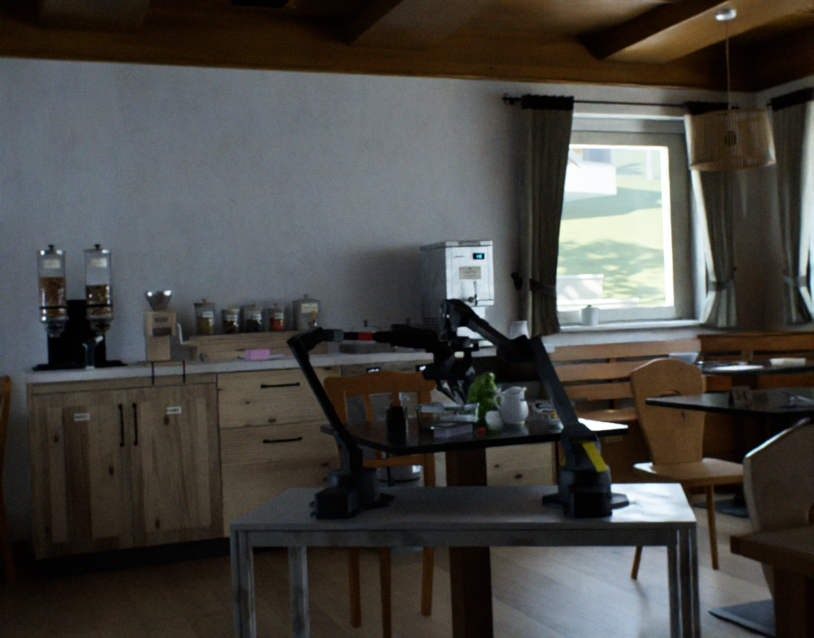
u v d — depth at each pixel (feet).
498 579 13.970
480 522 7.608
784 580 4.828
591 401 20.496
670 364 13.849
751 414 10.557
